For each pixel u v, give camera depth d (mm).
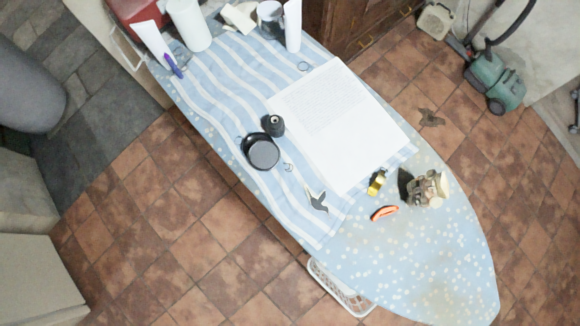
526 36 1287
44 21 1808
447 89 1638
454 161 1519
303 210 581
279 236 1408
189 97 642
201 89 648
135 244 1376
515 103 1431
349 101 643
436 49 1716
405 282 545
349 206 583
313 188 593
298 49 669
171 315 1288
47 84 1351
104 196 1438
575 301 1276
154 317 1279
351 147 616
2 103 1046
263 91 648
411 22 1769
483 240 566
